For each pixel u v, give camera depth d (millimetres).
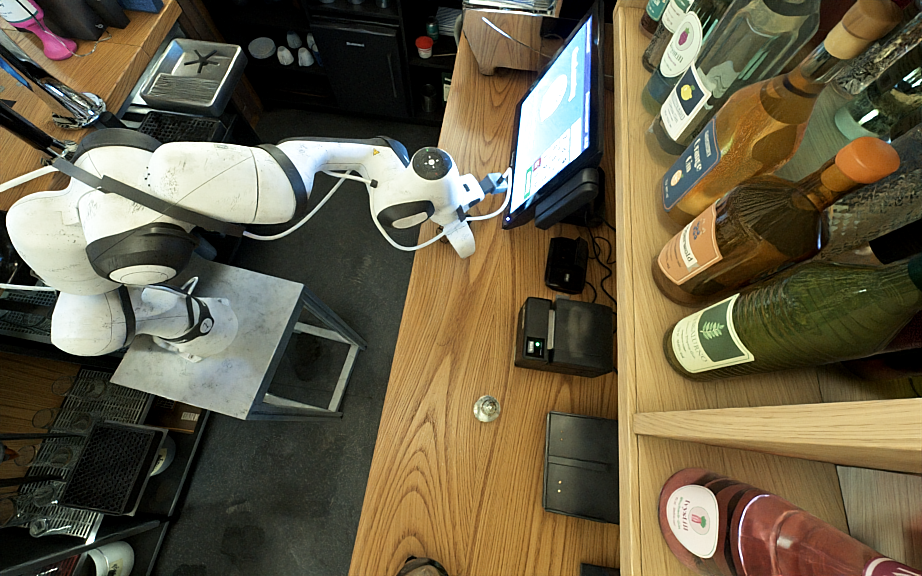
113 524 1354
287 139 580
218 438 1697
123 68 1072
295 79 2304
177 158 444
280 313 1034
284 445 1692
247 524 1578
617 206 538
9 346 906
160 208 450
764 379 432
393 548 723
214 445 1686
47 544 1131
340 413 1694
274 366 1015
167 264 481
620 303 479
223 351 992
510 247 969
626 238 497
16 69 857
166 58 1171
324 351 1852
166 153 443
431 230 982
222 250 1708
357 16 1778
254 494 1619
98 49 1098
